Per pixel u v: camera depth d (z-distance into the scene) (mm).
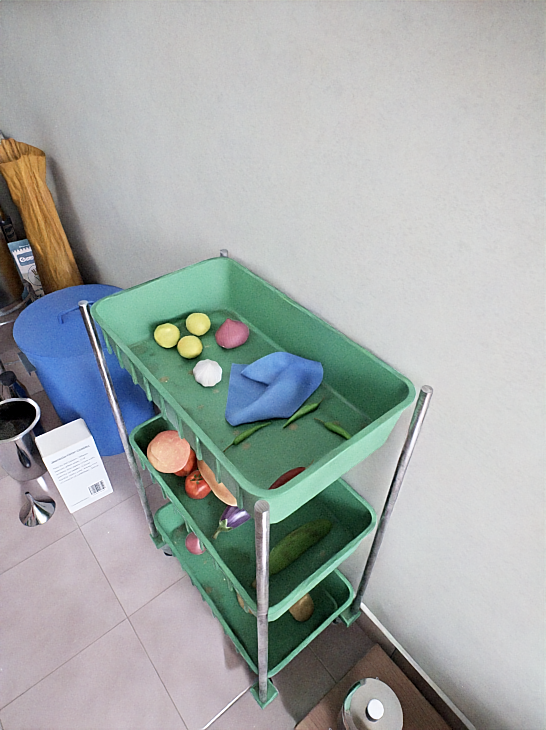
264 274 838
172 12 732
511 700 789
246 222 814
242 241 850
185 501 953
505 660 755
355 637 1138
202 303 887
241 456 649
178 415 581
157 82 851
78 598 1201
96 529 1342
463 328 551
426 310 583
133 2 805
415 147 502
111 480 1464
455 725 970
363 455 630
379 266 614
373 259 617
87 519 1365
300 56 572
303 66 575
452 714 960
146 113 932
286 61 593
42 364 1243
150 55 833
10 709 1027
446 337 576
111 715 1020
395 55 476
